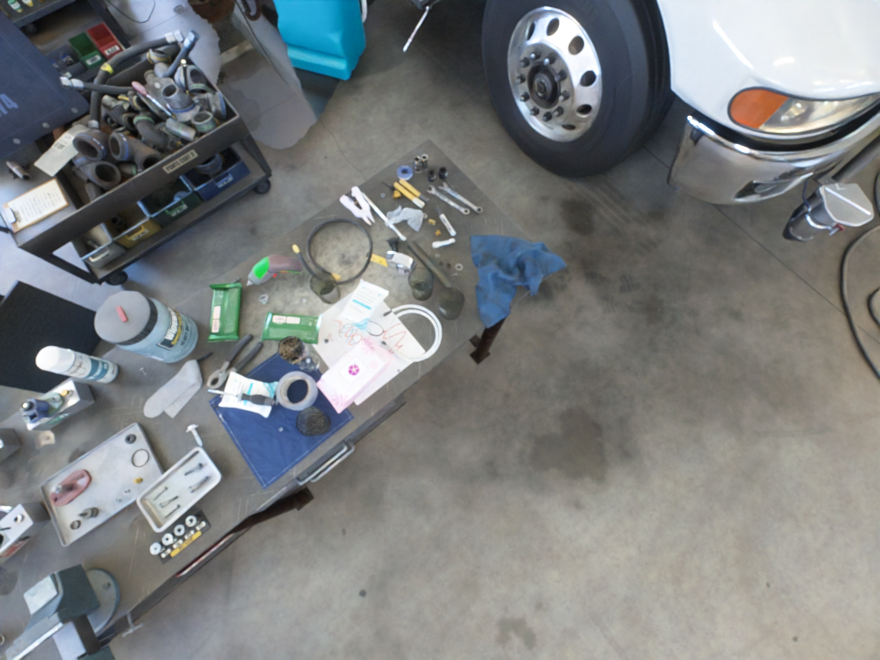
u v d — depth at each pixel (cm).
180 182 223.7
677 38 134.5
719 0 122.1
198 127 180.0
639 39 149.3
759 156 143.7
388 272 131.9
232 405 117.4
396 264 125.3
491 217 137.5
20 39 160.3
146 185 181.6
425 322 126.6
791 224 165.7
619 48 155.1
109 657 95.5
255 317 127.8
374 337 125.2
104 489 112.7
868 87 122.2
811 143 144.5
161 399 119.9
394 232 136.3
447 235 135.7
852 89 121.5
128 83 199.1
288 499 164.7
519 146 242.6
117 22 264.6
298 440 116.2
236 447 116.0
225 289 129.1
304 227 137.3
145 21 280.1
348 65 256.8
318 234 136.5
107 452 115.7
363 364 116.1
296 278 131.7
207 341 124.6
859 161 178.2
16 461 115.6
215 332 124.5
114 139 172.3
